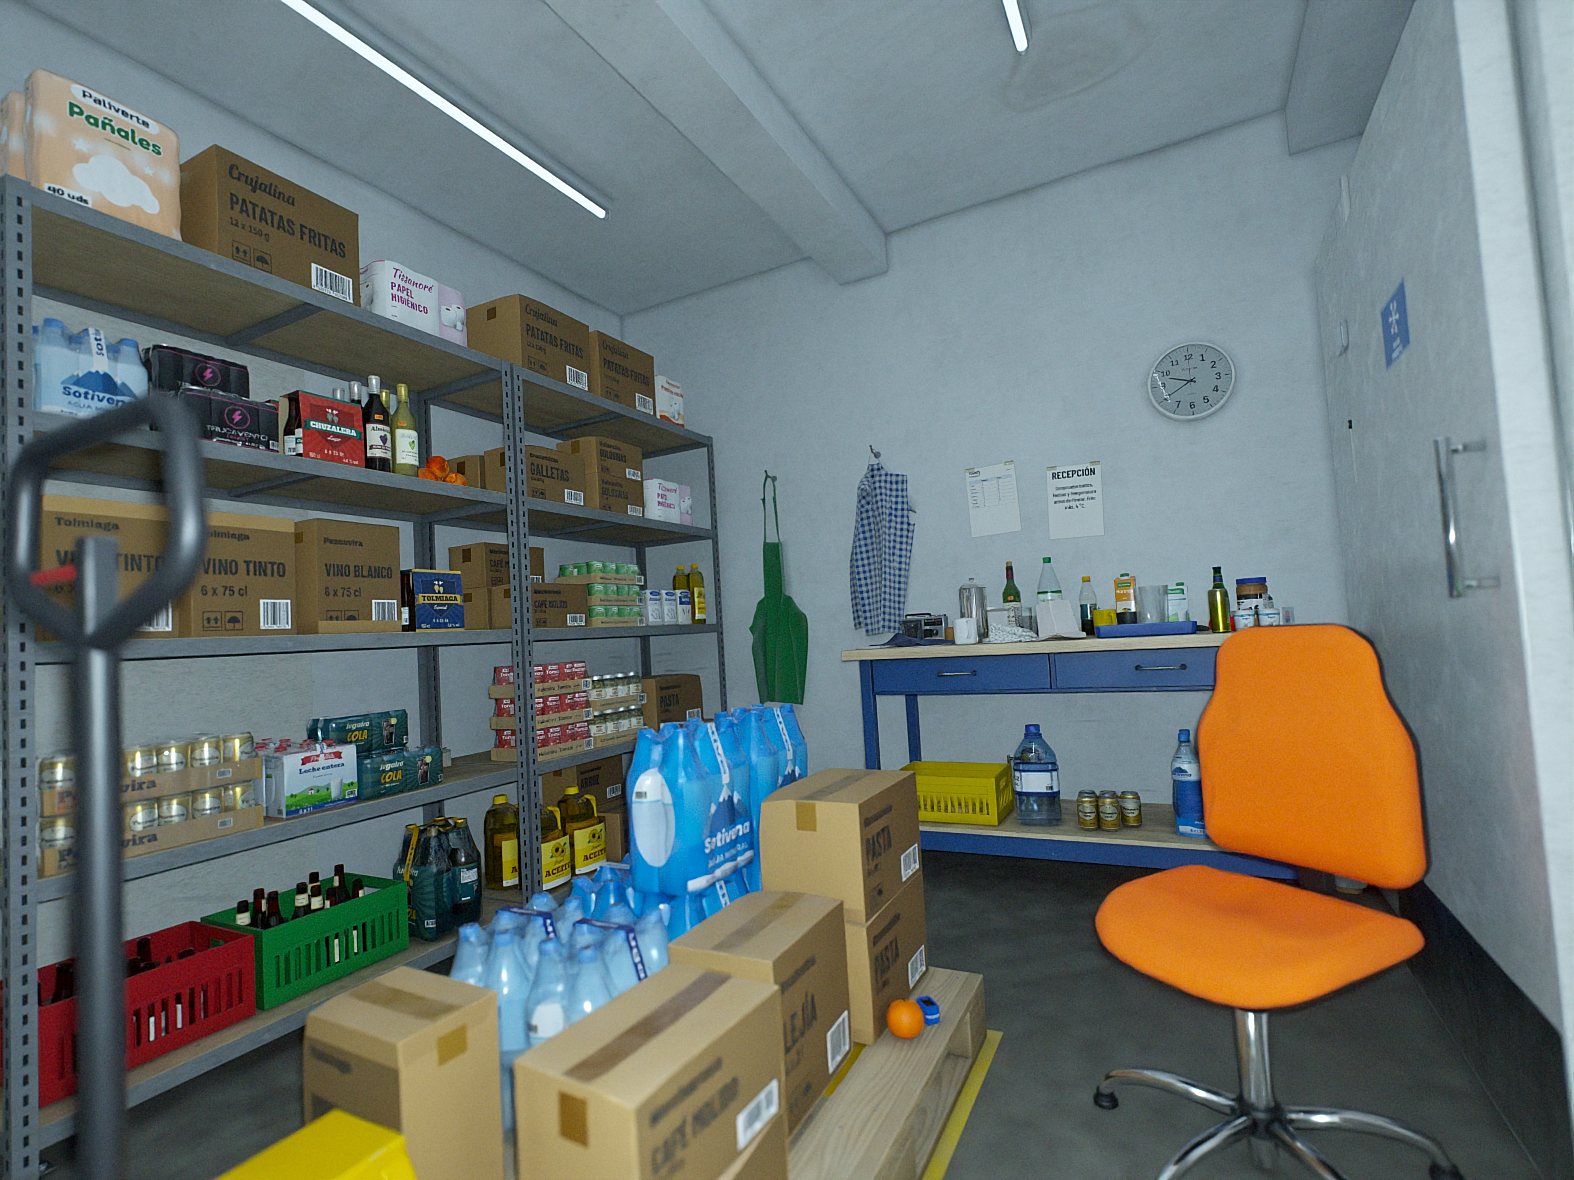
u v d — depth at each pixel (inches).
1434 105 50.47
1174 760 98.59
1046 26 91.22
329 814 78.52
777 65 94.92
